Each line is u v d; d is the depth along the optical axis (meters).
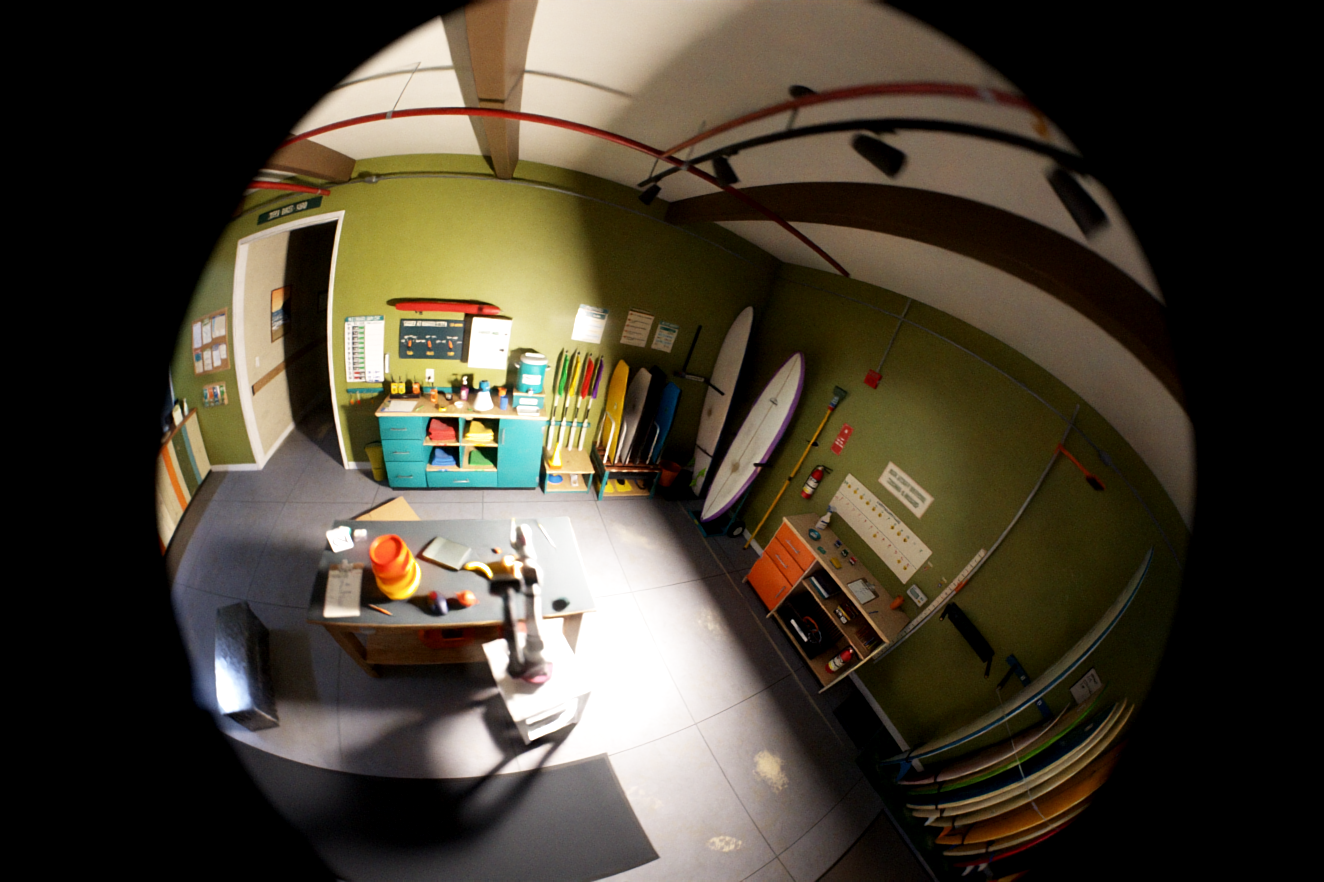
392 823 0.490
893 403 2.267
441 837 0.603
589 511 3.282
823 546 2.544
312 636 1.013
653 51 0.352
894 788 1.449
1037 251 0.348
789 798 1.418
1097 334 0.377
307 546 1.421
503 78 0.315
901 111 0.304
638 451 3.384
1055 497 1.099
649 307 2.944
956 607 1.714
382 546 0.977
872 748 1.815
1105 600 0.600
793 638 2.591
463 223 1.648
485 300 2.190
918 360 2.022
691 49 0.328
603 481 3.335
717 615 2.726
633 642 2.244
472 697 1.433
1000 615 1.393
